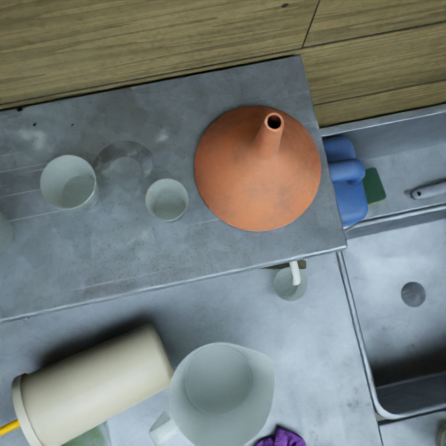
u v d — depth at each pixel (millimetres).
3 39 388
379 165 996
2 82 450
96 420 817
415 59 600
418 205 986
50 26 384
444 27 532
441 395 985
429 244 1202
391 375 1154
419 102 766
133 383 815
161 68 487
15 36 387
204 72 516
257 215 461
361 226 980
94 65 455
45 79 460
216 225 481
